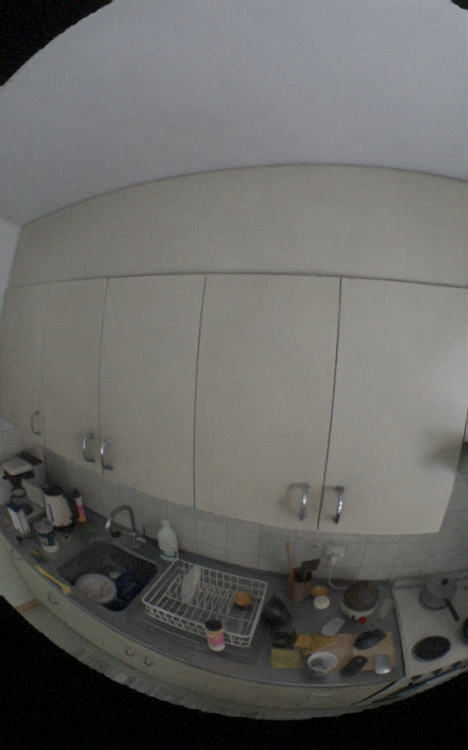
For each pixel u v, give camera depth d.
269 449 0.670
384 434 0.625
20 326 0.874
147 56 0.291
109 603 0.635
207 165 0.733
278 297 0.683
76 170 0.652
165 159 0.685
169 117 0.505
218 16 0.218
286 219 0.710
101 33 0.162
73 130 0.456
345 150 0.629
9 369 0.887
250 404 0.683
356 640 0.517
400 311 0.633
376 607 0.708
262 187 0.726
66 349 0.803
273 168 0.724
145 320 0.745
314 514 0.642
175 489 0.709
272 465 0.667
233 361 0.695
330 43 0.290
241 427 0.684
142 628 0.486
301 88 0.425
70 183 0.720
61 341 0.810
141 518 1.055
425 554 0.840
